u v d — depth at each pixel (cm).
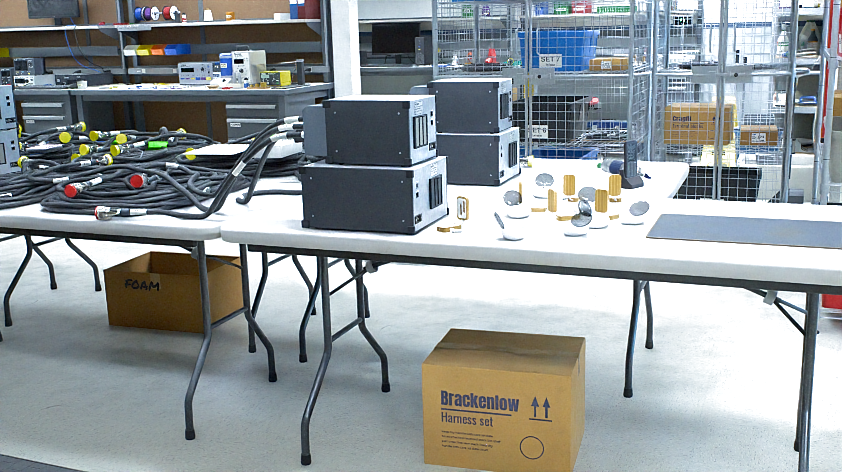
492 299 444.2
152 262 449.0
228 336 400.8
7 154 376.6
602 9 874.1
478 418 270.7
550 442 265.8
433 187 259.1
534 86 681.7
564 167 358.5
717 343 375.8
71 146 406.5
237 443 296.5
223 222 273.6
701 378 339.7
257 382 347.5
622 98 911.5
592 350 371.7
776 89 858.1
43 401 335.0
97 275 475.3
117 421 315.9
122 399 334.8
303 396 333.1
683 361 357.0
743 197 494.1
